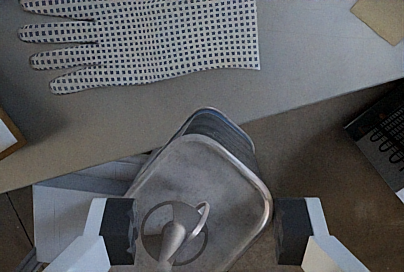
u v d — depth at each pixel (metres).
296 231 0.133
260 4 0.430
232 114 0.468
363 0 0.416
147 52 0.450
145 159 1.216
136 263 0.162
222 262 0.159
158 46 0.447
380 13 0.418
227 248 0.159
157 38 0.444
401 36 0.423
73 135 0.496
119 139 0.491
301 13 0.429
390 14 0.418
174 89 0.466
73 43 0.462
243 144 0.213
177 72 0.455
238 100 0.463
